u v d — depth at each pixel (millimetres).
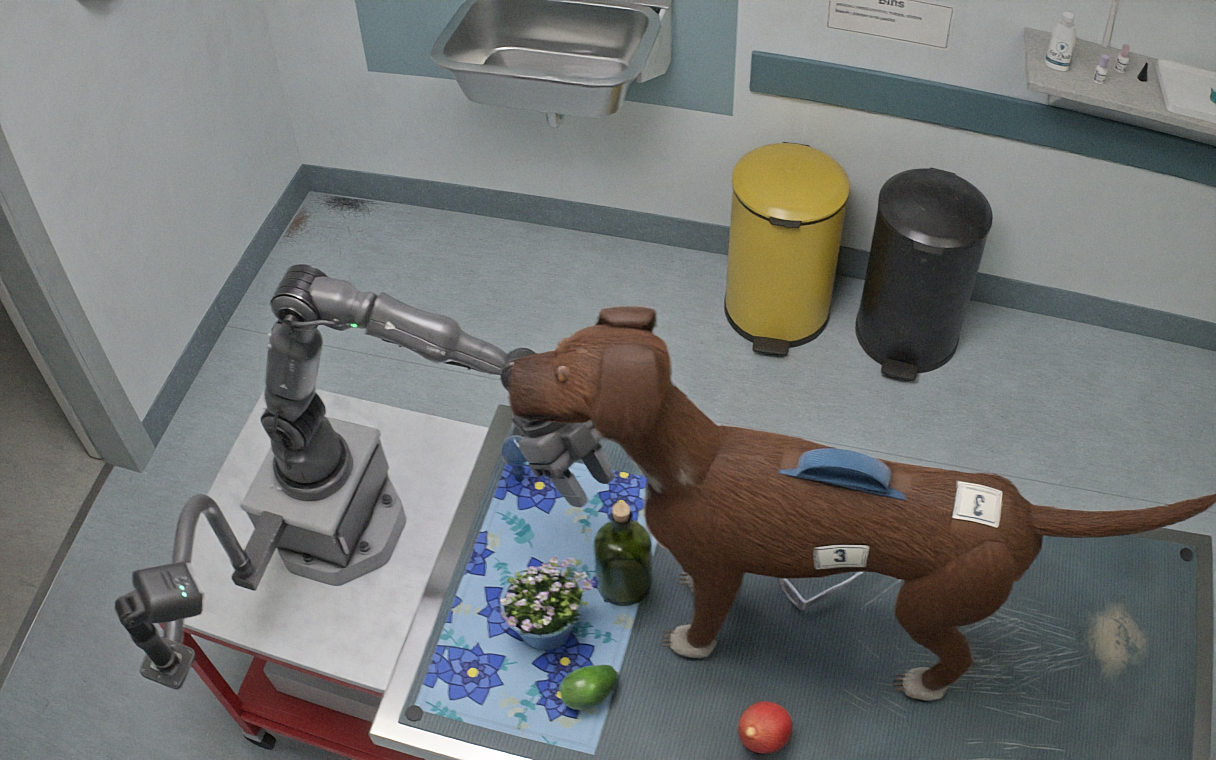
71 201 2298
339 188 3434
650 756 1452
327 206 3427
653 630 1575
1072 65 2314
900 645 1544
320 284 1409
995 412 2866
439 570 1647
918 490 1225
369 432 1828
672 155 3019
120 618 1157
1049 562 1618
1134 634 1528
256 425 2061
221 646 2476
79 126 2264
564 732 1476
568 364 1183
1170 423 2822
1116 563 1609
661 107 2902
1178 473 2717
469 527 1694
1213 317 2895
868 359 2990
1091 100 2247
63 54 2138
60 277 2303
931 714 1473
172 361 2872
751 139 2907
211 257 2976
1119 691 1471
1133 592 1574
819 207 2666
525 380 1200
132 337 2658
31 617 2504
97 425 2658
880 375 2954
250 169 3089
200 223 2883
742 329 3030
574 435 1434
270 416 1637
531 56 2693
